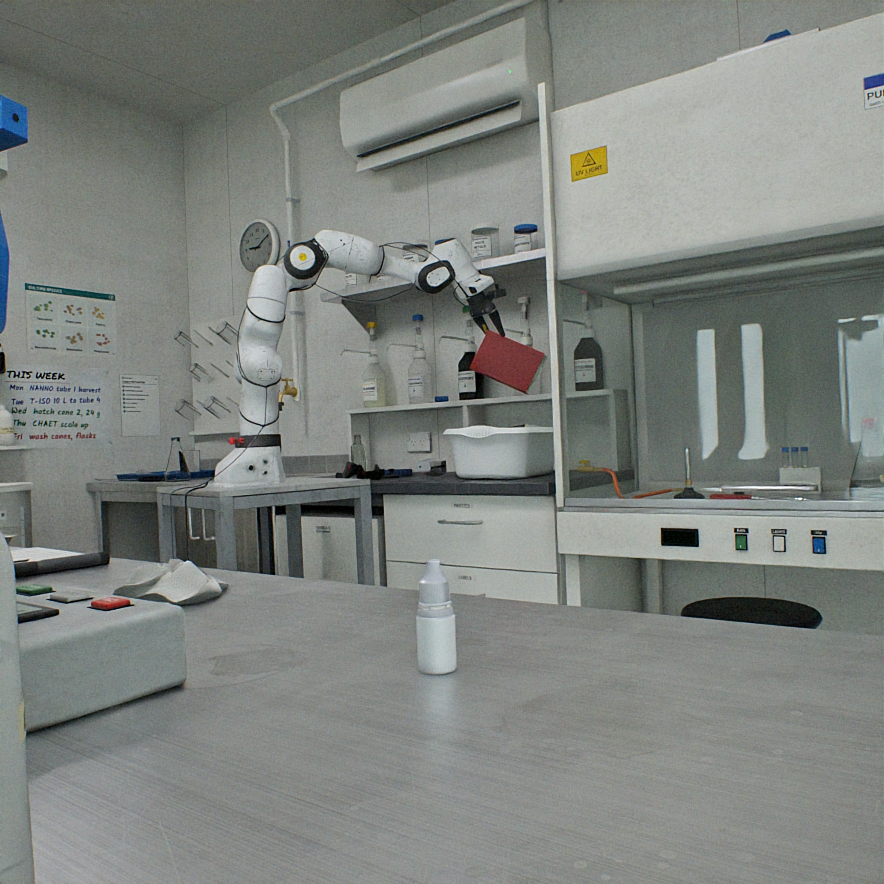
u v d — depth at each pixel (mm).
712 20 2321
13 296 3172
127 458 3581
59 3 2748
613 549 1861
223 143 3693
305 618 639
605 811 289
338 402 3292
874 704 384
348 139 2956
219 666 507
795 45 1609
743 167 1683
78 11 2808
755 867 246
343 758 350
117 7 2799
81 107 3435
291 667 498
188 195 3864
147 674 446
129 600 471
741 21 2271
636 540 1826
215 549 2906
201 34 3024
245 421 2153
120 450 3553
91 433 3432
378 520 2416
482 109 2641
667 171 1784
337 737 375
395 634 573
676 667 463
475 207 2852
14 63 3156
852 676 428
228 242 3689
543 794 306
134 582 762
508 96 2563
